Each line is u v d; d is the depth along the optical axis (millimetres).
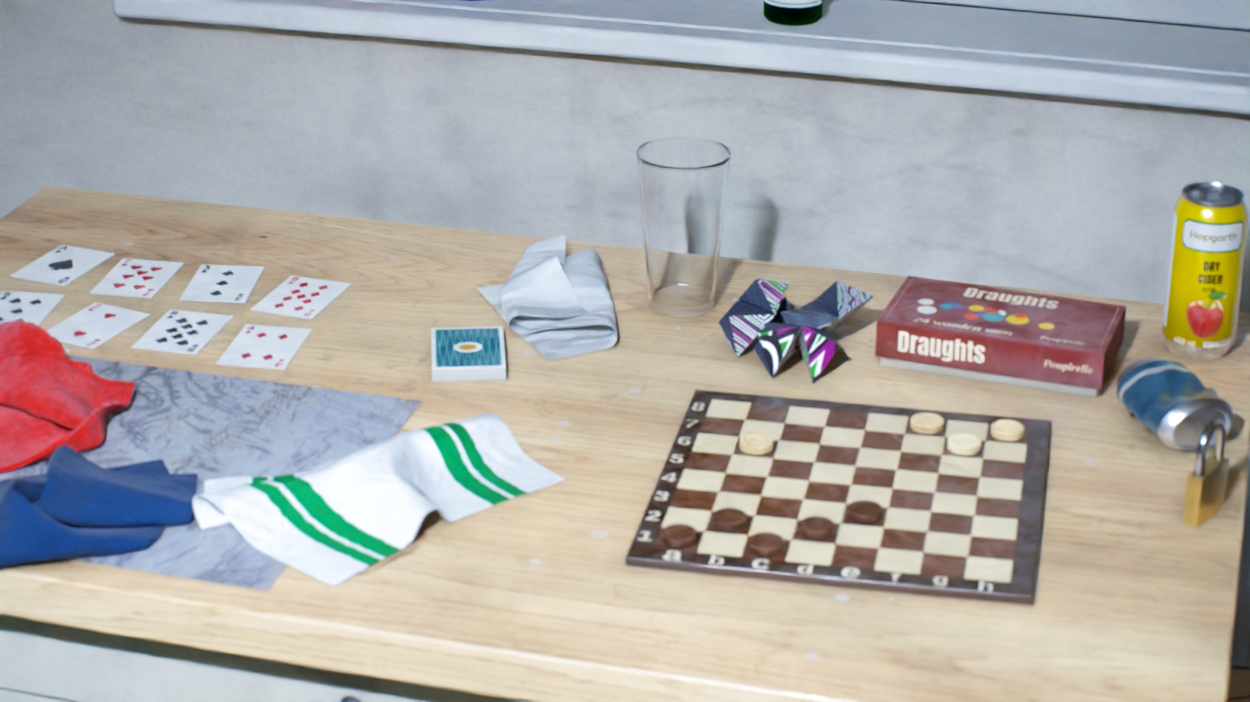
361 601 1757
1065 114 2379
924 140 2430
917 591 1763
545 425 2026
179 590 1769
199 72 2629
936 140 2427
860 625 1725
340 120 2603
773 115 2465
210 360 2145
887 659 1682
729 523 1836
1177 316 2134
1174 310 2135
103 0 2628
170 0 2556
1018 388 2091
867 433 1993
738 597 1762
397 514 1844
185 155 2673
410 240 2410
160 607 1764
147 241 2409
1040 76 2326
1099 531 1852
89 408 2018
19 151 2731
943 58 2353
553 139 2543
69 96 2686
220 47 2610
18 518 1785
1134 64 2342
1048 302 2153
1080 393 2076
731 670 1670
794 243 2511
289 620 1736
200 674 1826
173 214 2478
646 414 2045
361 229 2438
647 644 1702
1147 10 2469
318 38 2574
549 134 2542
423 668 1719
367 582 1782
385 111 2584
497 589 1773
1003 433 1977
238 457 1966
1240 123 2333
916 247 2476
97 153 2703
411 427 2022
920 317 2123
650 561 1799
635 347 2172
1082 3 2485
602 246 2395
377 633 1719
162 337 2189
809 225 2499
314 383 2101
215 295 2279
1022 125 2396
